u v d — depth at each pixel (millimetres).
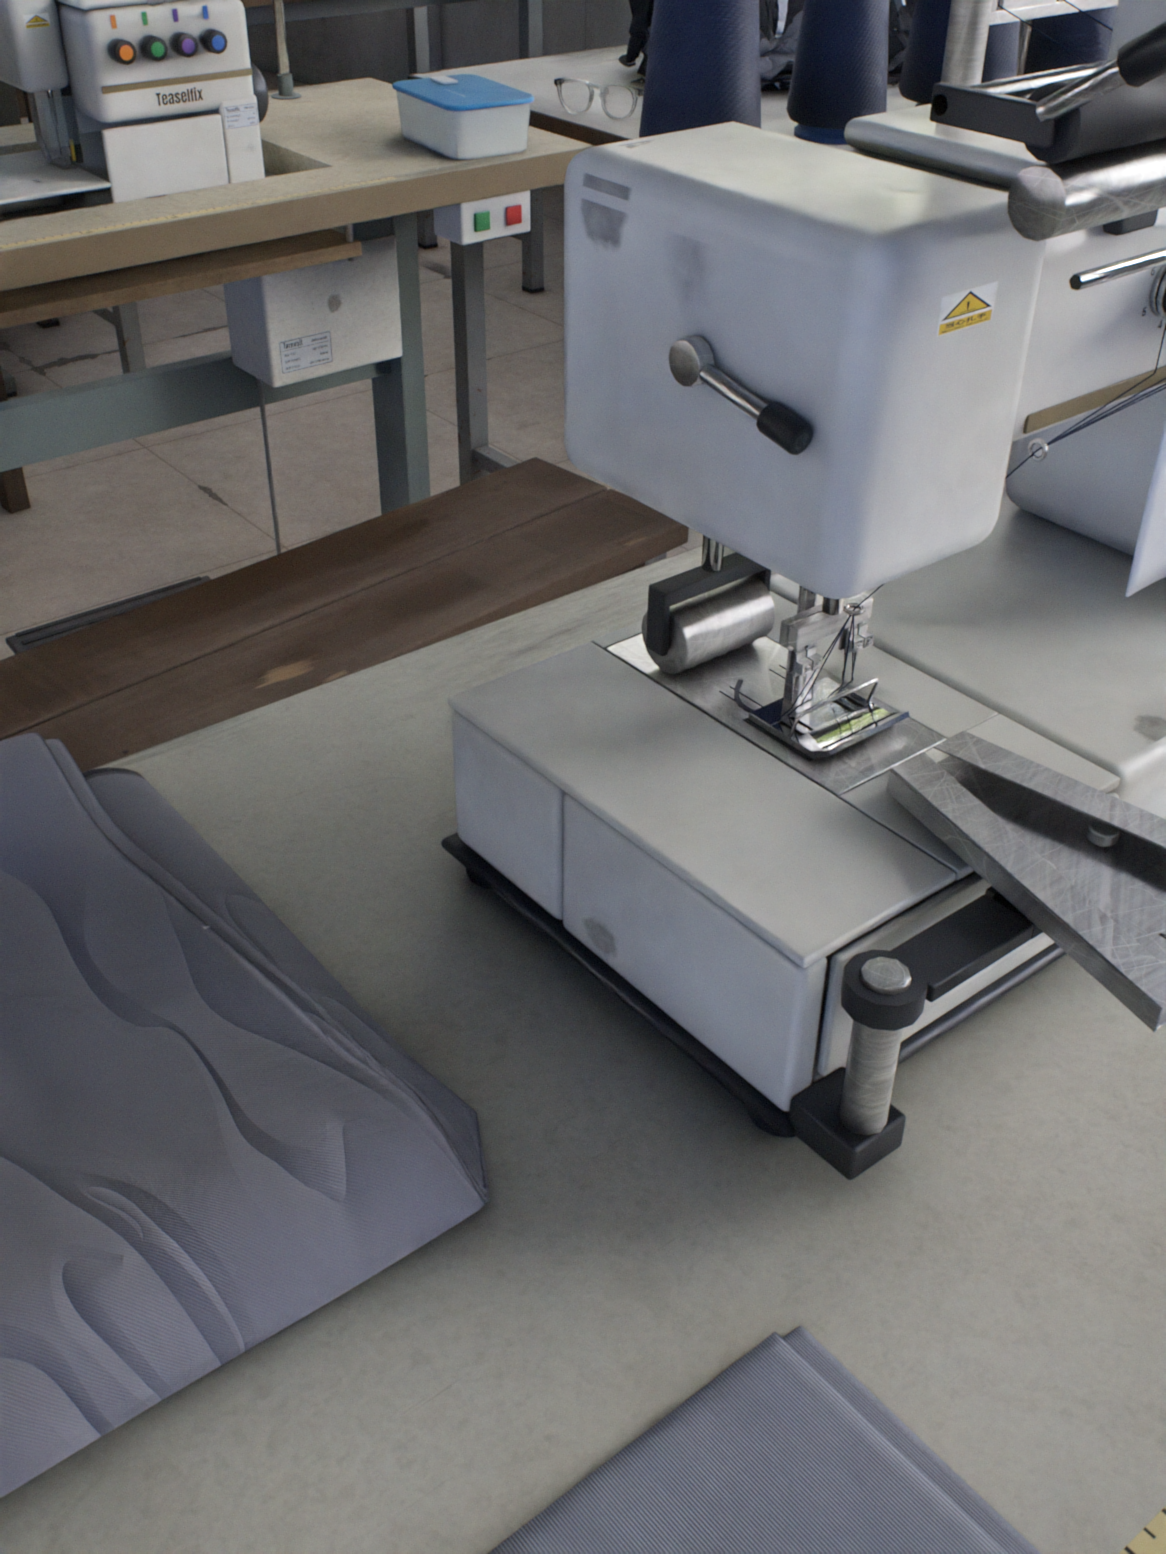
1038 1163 611
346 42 5468
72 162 1865
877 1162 610
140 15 1753
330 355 2113
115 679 1480
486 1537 484
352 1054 616
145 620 1574
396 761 838
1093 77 424
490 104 1913
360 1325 547
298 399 3291
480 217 1956
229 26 1820
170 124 1824
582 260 621
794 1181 602
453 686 903
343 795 812
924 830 624
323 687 900
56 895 699
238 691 1464
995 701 706
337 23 5471
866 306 516
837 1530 483
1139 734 684
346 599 1617
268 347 2051
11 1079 608
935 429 563
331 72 5612
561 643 945
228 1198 544
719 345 575
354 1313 551
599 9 4575
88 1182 559
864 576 577
